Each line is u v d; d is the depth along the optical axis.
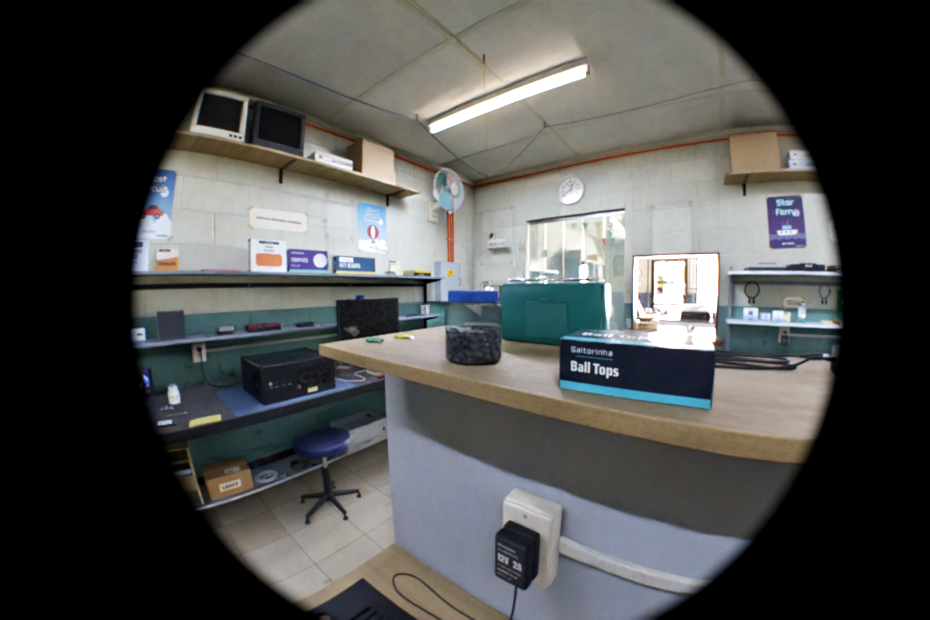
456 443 0.490
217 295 1.689
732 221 2.214
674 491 0.307
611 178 2.745
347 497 1.857
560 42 1.435
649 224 2.583
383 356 0.405
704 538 0.286
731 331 2.260
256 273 1.655
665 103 1.909
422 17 1.260
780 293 2.044
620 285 8.658
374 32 1.339
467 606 0.461
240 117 1.515
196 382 1.593
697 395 0.219
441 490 0.518
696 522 0.292
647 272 8.151
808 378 0.264
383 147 2.333
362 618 0.410
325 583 1.196
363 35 1.351
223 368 1.720
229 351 1.749
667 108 1.975
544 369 0.341
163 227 1.417
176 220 1.477
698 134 2.276
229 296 1.744
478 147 2.731
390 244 2.731
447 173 3.256
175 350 1.502
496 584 0.458
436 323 3.231
